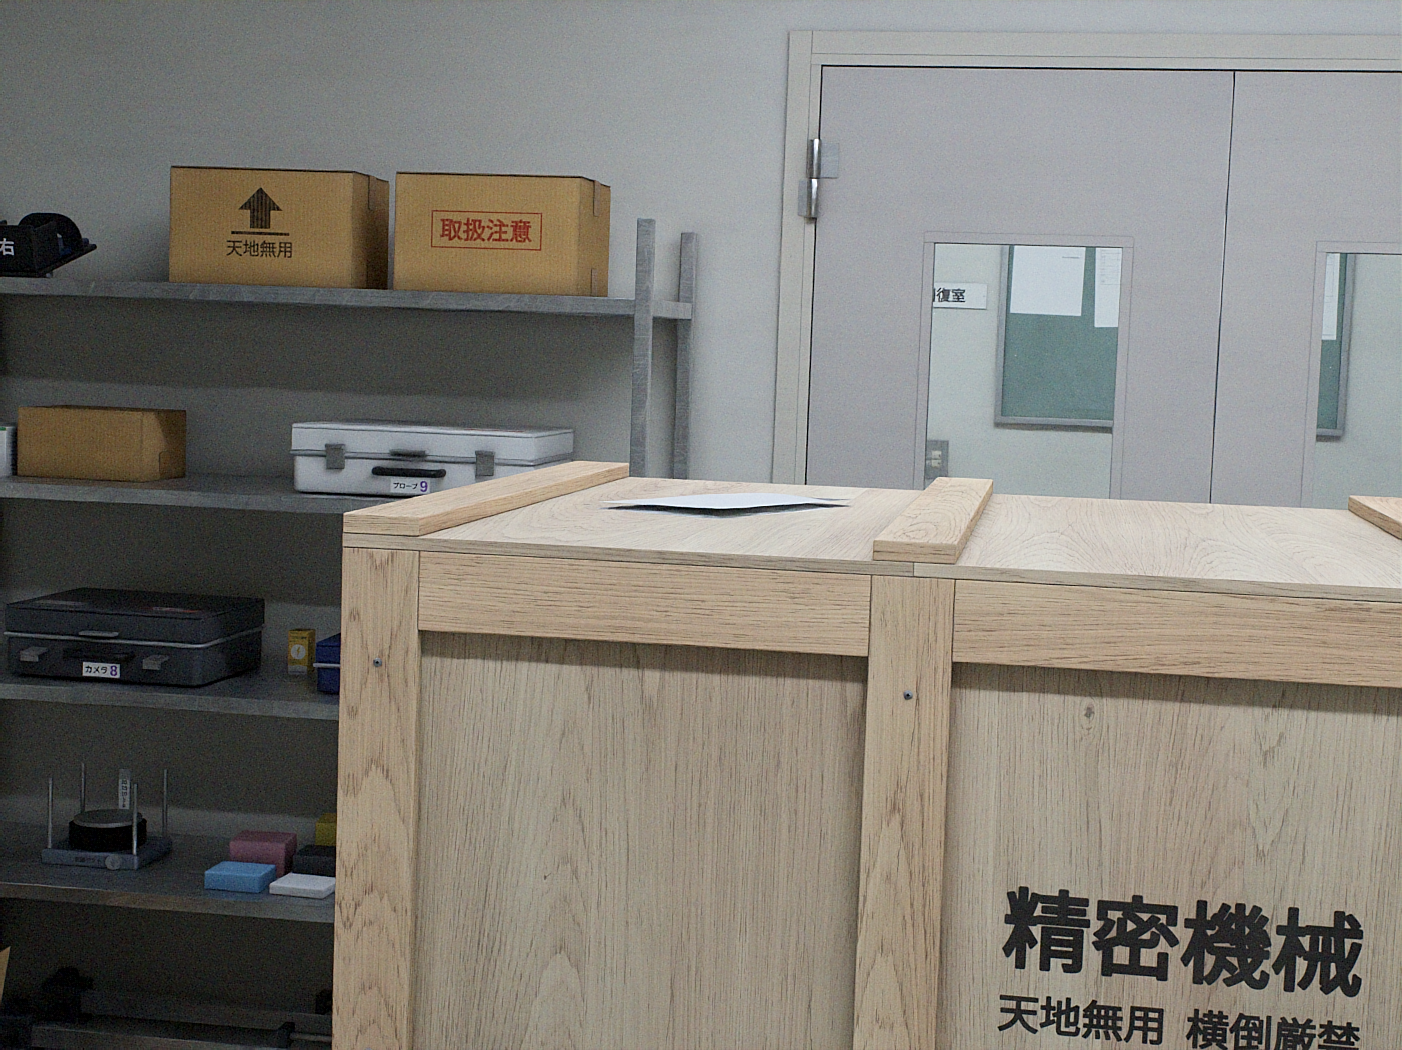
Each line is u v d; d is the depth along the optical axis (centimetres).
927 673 178.5
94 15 437.7
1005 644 177.3
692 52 417.9
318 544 438.8
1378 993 176.2
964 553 187.6
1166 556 191.4
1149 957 179.1
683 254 416.4
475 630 184.8
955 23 409.0
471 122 426.4
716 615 181.2
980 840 180.7
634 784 185.4
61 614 406.2
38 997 457.3
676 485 261.0
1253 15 399.8
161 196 438.4
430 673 187.7
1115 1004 179.9
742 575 180.5
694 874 185.1
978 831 180.7
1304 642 173.2
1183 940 178.5
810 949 183.9
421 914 189.6
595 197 396.7
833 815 182.7
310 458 393.6
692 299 416.9
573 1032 188.1
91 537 447.0
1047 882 180.1
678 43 418.2
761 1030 185.2
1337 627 172.7
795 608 180.0
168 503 392.7
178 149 437.0
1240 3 400.0
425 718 188.1
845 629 179.4
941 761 178.9
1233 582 173.8
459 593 184.8
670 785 184.9
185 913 450.2
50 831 418.6
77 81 439.5
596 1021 187.7
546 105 423.5
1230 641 174.2
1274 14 399.2
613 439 426.7
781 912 184.1
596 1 420.2
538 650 185.9
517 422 429.7
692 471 424.4
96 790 451.3
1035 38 405.8
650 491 249.4
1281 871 176.7
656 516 214.9
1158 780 177.8
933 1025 180.9
